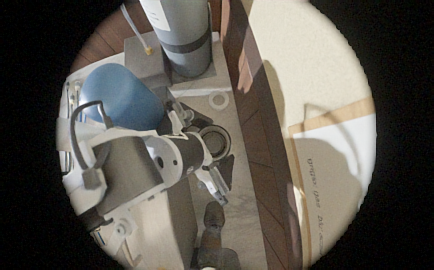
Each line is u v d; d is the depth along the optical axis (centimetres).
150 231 19.0
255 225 34.1
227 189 20.1
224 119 37.2
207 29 25.8
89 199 7.5
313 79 11.0
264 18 16.1
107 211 8.2
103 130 36.8
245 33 23.8
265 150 26.4
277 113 18.9
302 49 11.3
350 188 8.0
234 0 24.5
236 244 33.5
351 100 7.9
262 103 23.4
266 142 25.1
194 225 31.0
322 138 10.3
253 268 32.6
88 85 15.6
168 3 16.6
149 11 18.4
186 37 23.7
